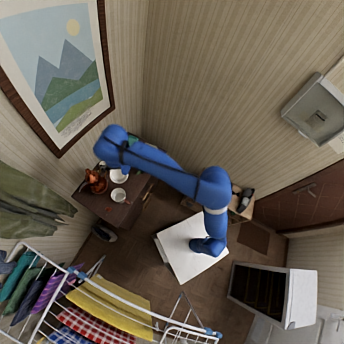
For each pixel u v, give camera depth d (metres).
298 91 0.516
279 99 0.600
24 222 0.338
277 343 0.800
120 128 0.321
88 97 0.535
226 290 1.376
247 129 0.850
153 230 1.542
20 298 0.386
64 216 0.786
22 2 0.129
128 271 1.281
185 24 0.496
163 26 0.534
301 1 0.241
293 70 0.458
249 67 0.551
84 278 0.527
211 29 0.478
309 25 0.290
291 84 0.510
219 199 0.318
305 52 0.375
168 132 1.221
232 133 0.934
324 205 1.001
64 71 0.359
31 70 0.259
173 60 0.682
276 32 0.375
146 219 1.581
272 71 0.513
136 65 0.712
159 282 1.296
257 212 1.694
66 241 0.916
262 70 0.533
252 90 0.638
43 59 0.271
